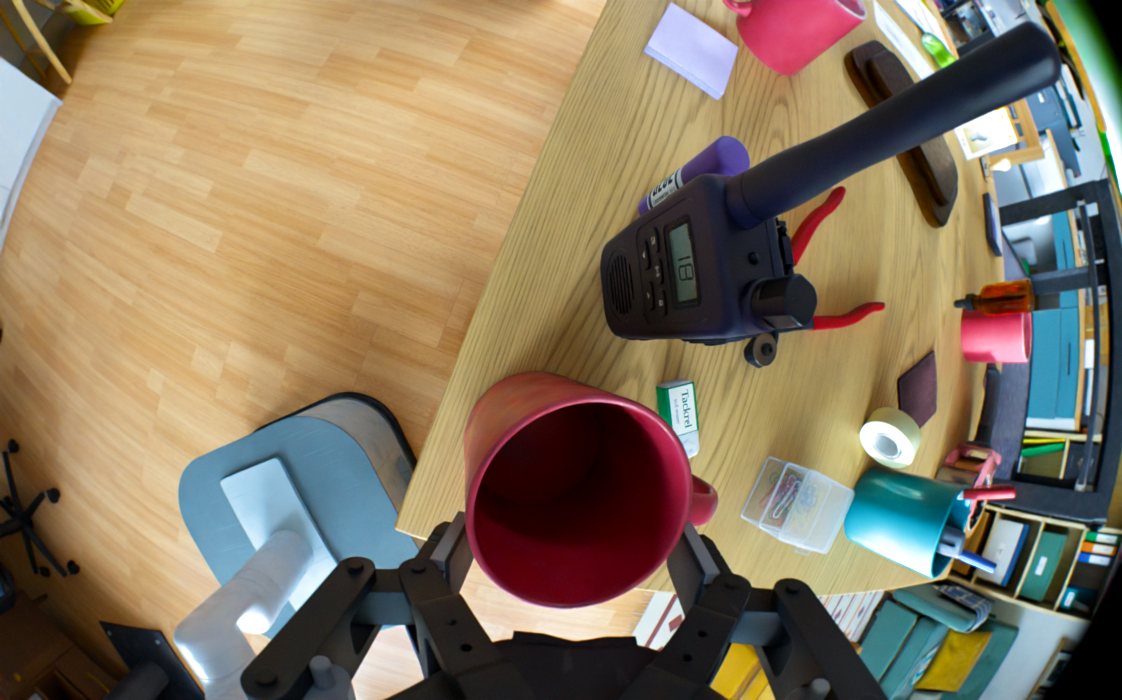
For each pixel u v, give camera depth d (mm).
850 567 238
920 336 268
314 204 916
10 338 693
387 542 599
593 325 220
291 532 562
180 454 809
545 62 1034
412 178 955
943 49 321
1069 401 486
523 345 214
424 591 88
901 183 281
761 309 99
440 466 203
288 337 884
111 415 776
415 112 970
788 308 90
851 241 258
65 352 755
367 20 973
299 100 929
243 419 849
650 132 236
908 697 637
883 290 261
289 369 878
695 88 245
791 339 239
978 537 867
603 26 240
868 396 250
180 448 811
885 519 194
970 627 545
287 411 869
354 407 777
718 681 685
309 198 916
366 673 819
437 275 945
